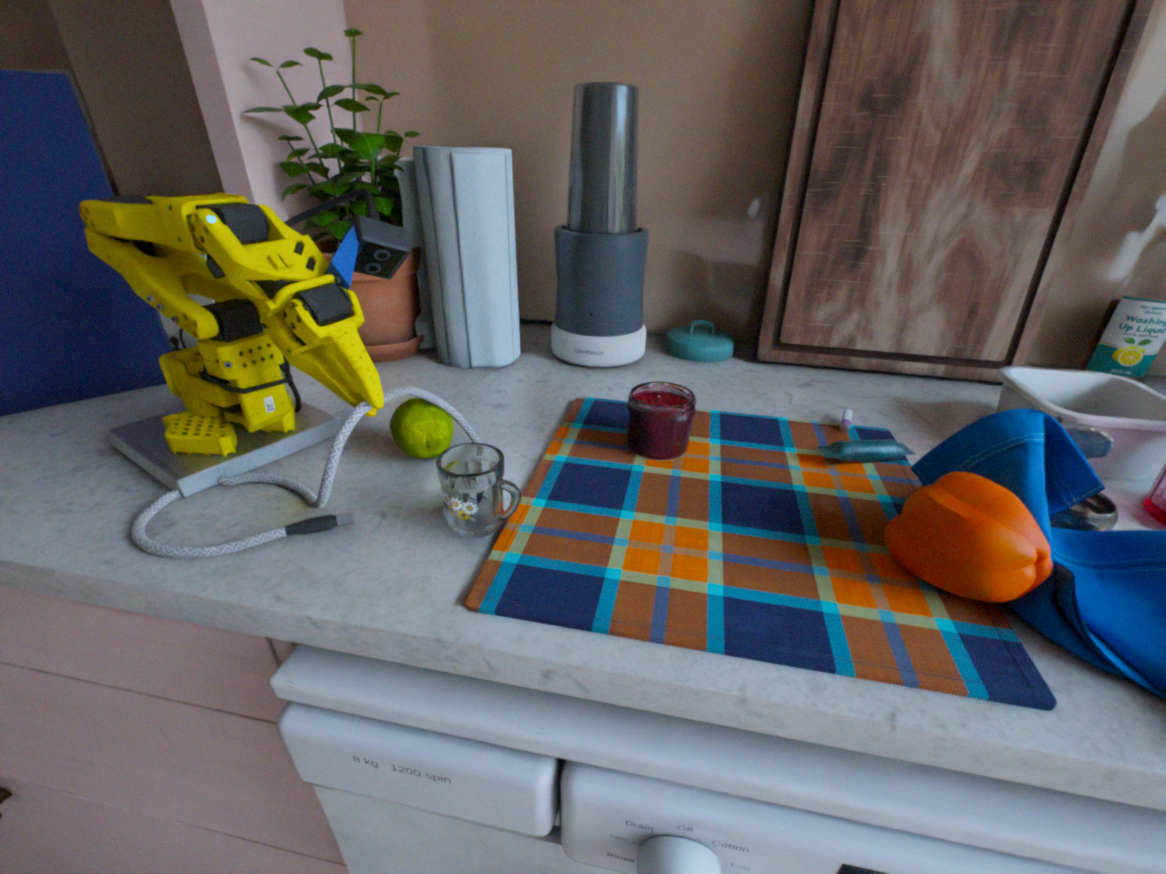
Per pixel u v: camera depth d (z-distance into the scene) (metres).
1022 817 0.298
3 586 0.441
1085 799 0.307
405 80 0.774
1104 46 0.578
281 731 0.365
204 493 0.458
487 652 0.327
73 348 0.586
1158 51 0.612
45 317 0.563
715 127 0.729
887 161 0.650
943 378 0.738
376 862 0.475
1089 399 0.589
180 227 0.378
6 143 0.501
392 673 0.367
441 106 0.782
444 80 0.765
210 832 0.615
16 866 0.840
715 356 0.766
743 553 0.403
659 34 0.692
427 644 0.335
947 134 0.630
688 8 0.674
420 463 0.510
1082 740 0.285
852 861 0.309
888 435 0.577
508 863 0.426
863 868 0.308
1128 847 0.286
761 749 0.327
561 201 0.813
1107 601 0.347
